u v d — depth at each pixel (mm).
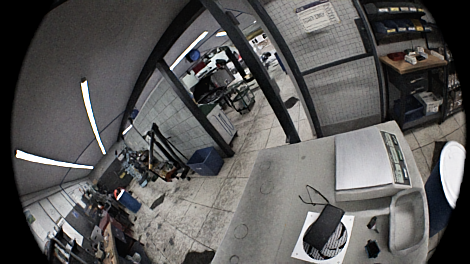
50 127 545
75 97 840
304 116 2499
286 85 4278
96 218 2106
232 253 444
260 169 767
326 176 495
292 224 429
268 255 374
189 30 2017
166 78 2089
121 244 1290
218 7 422
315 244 252
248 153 2647
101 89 1354
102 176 5704
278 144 2346
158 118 3024
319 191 467
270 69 7826
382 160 287
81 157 2327
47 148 573
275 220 482
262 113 3653
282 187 592
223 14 441
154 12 909
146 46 1488
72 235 636
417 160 585
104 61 945
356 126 1399
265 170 739
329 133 1669
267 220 501
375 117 1177
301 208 460
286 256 339
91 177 5062
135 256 1374
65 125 896
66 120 872
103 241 1137
